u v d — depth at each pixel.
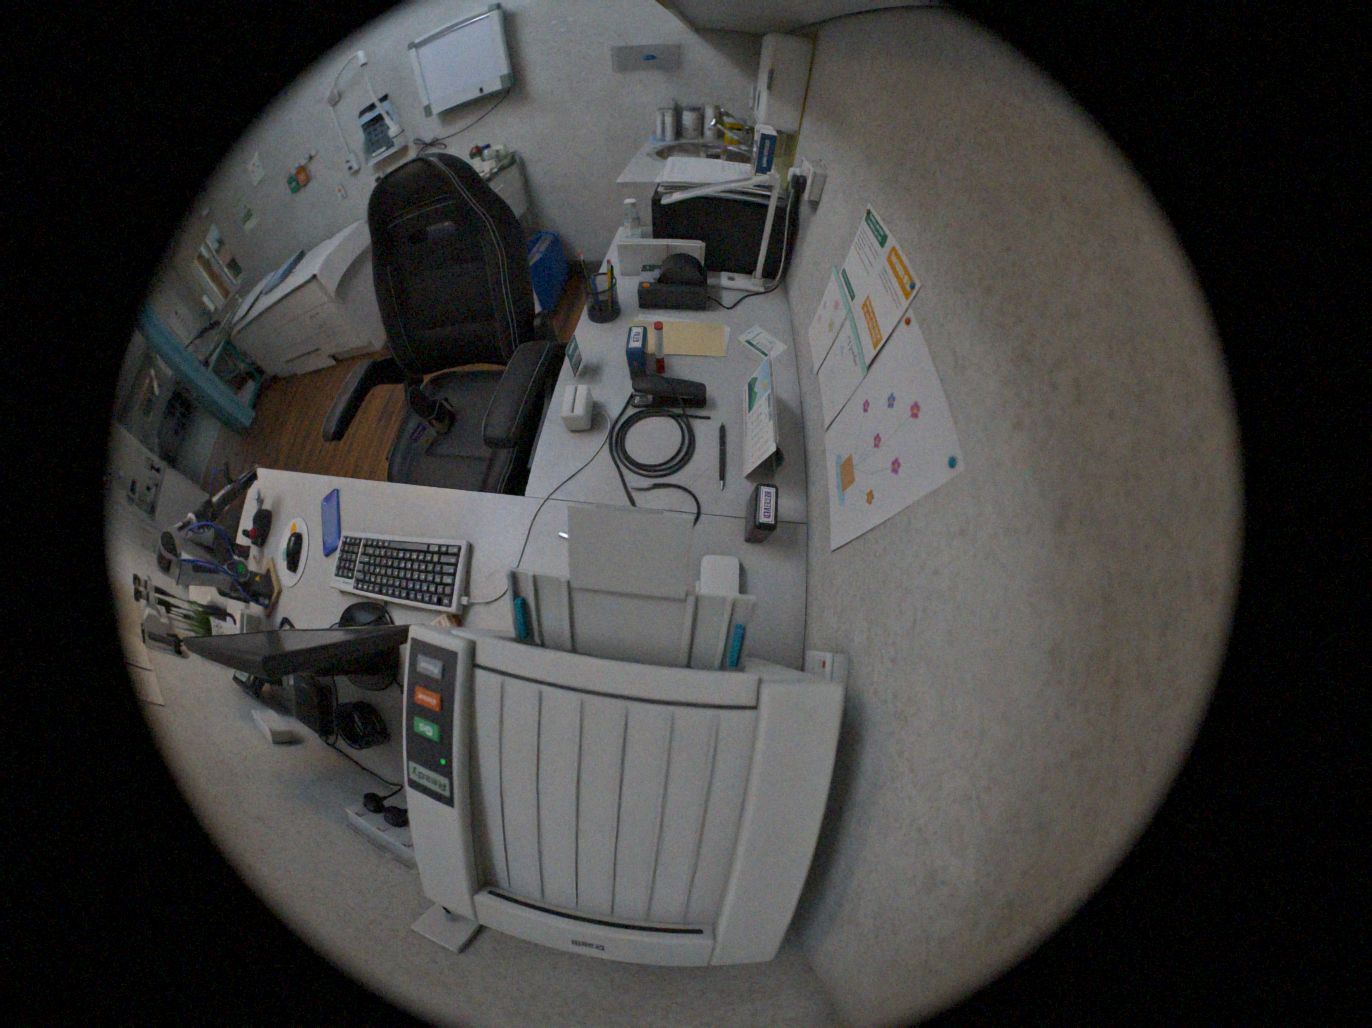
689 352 0.738
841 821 0.278
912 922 0.090
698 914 0.190
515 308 0.700
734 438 0.673
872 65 0.155
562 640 0.359
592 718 0.250
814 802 0.211
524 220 1.486
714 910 0.191
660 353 0.662
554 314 1.761
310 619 0.526
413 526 0.610
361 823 0.247
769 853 0.195
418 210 0.484
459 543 0.583
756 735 0.242
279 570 0.555
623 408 0.687
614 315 0.781
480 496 0.632
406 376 0.892
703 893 0.199
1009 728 0.126
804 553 0.601
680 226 0.719
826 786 0.216
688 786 0.235
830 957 0.129
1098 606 0.085
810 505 0.614
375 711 0.469
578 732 0.245
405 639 0.407
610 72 0.681
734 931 0.158
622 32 0.461
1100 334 0.074
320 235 1.081
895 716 0.262
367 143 0.621
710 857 0.213
